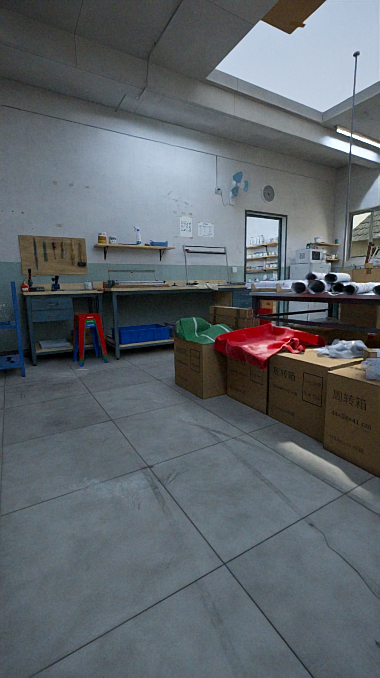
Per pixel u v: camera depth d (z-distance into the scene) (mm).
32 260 3694
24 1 2446
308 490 1261
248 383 2103
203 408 2114
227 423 1880
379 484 1289
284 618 782
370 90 3805
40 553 987
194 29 2746
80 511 1168
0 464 1489
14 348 3736
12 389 2588
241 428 1811
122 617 792
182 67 3223
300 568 917
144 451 1581
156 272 4540
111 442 1678
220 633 751
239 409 2085
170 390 2488
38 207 3664
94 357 3697
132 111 4019
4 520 1130
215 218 4929
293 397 1769
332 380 1484
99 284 4124
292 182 5662
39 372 3090
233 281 5281
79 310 4060
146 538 1037
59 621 785
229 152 4896
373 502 1185
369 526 1069
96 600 836
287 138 4339
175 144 4409
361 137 4797
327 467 1415
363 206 5824
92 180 3927
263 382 1973
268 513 1139
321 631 751
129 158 4123
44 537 1050
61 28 2708
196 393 2347
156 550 990
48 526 1098
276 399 1889
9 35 2541
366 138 4834
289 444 1622
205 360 2237
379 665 682
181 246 4690
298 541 1013
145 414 2035
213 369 2286
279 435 1720
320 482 1310
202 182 4725
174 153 4434
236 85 3613
